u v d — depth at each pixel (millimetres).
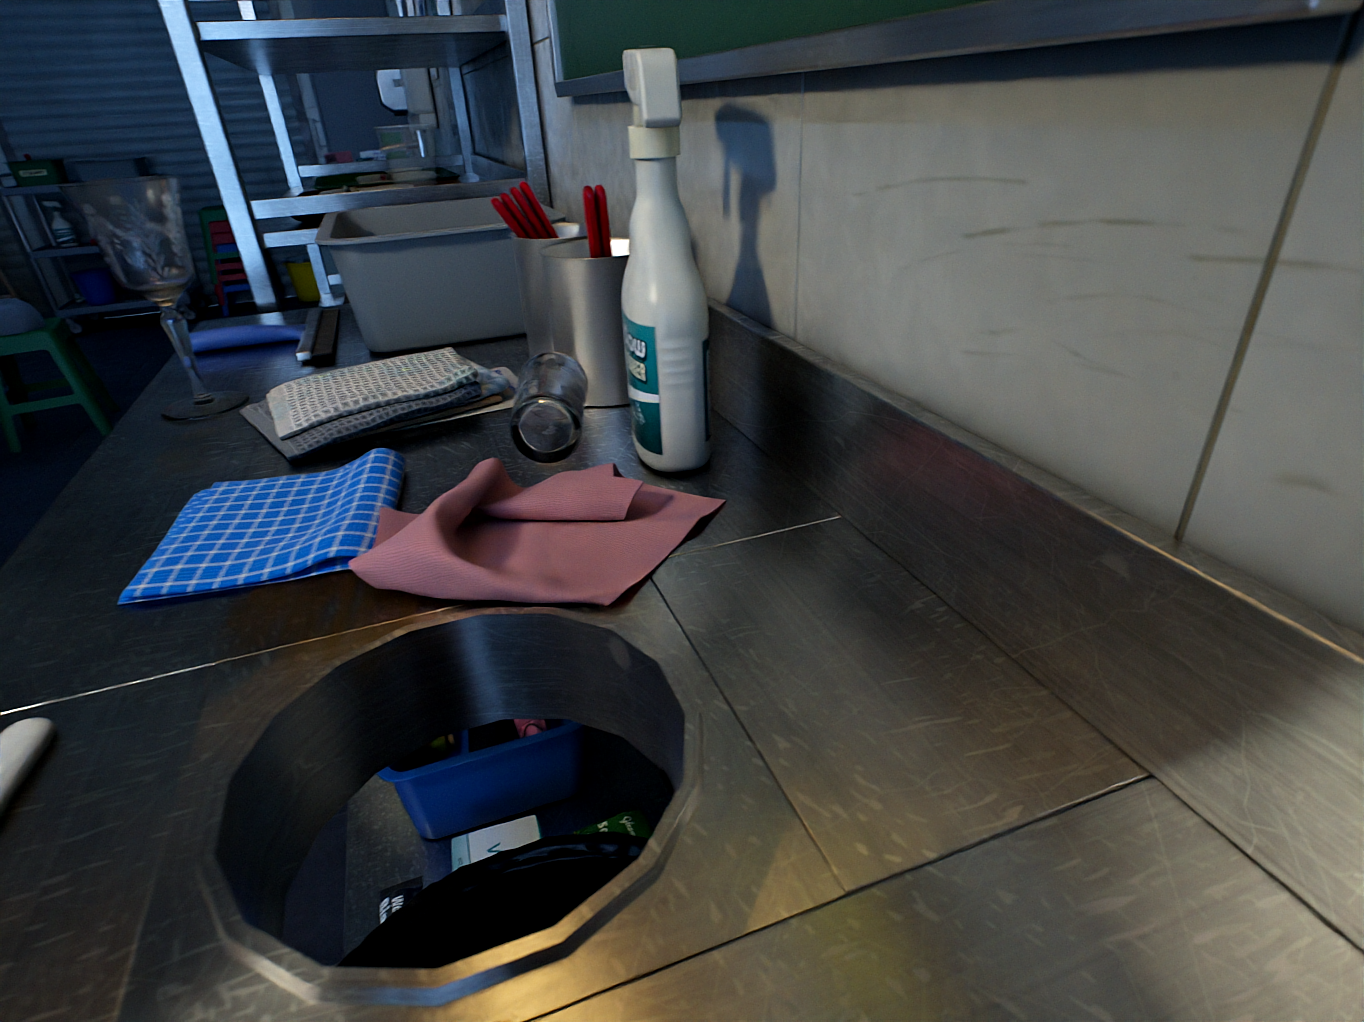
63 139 4677
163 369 855
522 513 483
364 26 1027
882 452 420
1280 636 233
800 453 516
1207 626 255
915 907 250
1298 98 213
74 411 3469
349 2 4195
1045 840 269
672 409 519
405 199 1130
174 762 324
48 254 4505
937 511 384
